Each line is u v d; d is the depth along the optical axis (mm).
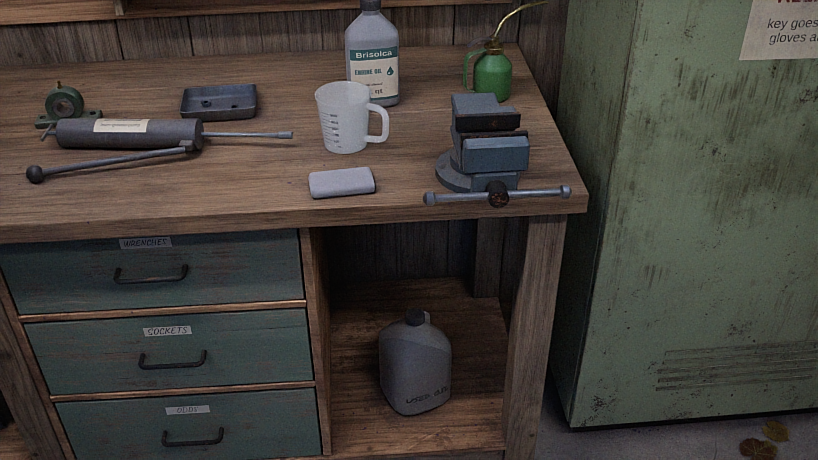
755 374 1935
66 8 1745
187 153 1495
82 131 1478
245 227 1358
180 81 1741
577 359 1890
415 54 1841
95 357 1568
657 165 1554
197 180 1419
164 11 1768
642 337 1830
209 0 1763
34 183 1416
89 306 1491
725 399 1986
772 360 1915
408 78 1740
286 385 1653
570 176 1420
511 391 1714
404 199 1366
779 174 1590
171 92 1697
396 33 1551
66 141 1487
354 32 1532
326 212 1353
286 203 1359
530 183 1403
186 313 1528
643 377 1911
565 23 1877
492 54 1599
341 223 1369
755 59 1434
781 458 2012
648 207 1612
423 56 1832
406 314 1800
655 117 1490
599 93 1612
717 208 1628
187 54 1847
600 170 1635
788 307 1814
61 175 1437
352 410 1904
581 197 1378
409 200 1363
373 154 1486
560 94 1914
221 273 1470
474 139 1228
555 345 2101
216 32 1822
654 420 2010
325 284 1973
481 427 1860
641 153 1535
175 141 1474
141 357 1561
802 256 1725
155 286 1476
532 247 1484
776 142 1544
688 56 1421
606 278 1715
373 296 2233
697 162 1557
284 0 1777
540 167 1445
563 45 1910
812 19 1396
